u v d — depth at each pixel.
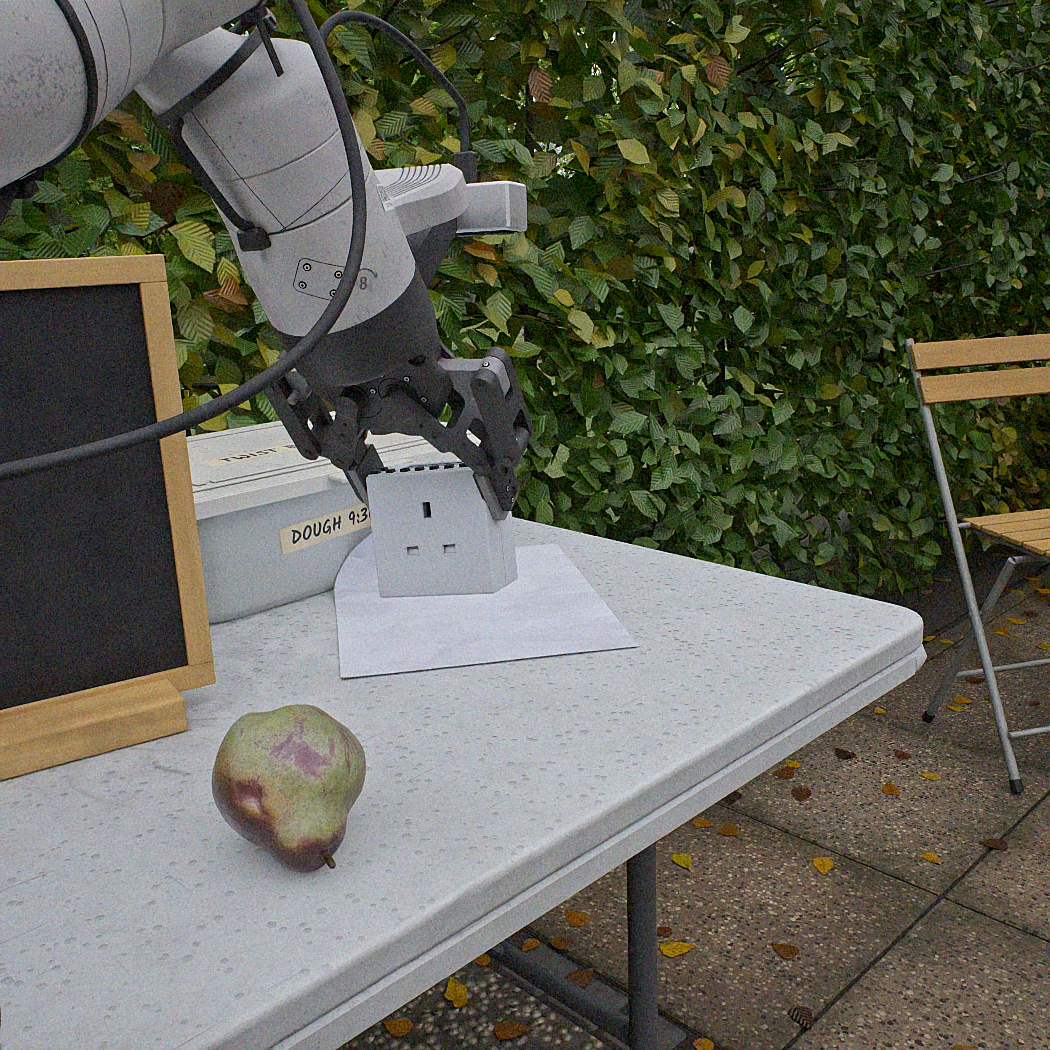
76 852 0.562
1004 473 3.105
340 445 0.587
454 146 1.585
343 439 0.581
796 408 3.475
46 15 0.286
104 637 0.692
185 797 0.612
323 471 0.909
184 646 0.721
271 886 0.525
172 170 1.354
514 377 0.544
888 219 2.394
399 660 0.790
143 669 0.710
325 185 0.456
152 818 0.591
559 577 0.960
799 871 1.795
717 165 1.995
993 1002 1.487
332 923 0.496
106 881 0.535
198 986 0.458
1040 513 2.149
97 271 0.642
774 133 2.121
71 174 1.286
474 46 1.652
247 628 0.869
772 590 0.909
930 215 3.490
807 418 2.378
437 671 0.771
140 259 0.654
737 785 0.676
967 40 2.479
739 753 0.670
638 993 0.917
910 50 2.289
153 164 1.310
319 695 0.739
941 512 2.804
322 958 0.472
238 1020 0.438
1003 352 2.201
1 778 0.637
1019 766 2.103
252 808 0.521
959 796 2.004
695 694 0.717
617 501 1.888
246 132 0.433
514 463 0.559
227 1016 0.440
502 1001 1.524
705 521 2.089
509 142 1.633
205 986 0.458
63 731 0.650
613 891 1.761
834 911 1.690
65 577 0.672
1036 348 2.220
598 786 0.606
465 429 0.563
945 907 1.690
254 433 1.083
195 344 1.300
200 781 0.629
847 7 2.103
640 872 0.885
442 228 0.582
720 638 0.810
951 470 2.962
